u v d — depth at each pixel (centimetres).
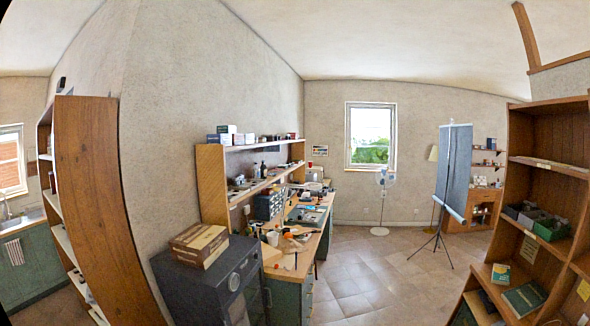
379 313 162.7
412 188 354.2
